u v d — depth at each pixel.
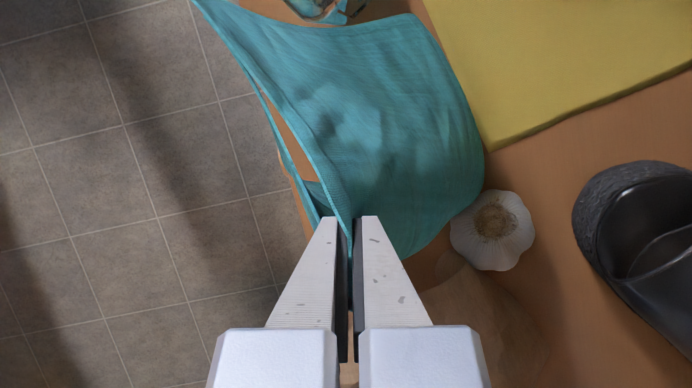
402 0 0.309
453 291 0.297
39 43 1.110
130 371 1.340
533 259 0.351
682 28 0.302
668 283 0.276
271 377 0.063
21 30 1.105
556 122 0.322
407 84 0.236
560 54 0.311
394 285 0.083
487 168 0.335
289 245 1.211
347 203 0.103
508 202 0.307
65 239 1.241
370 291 0.082
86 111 1.147
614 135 0.324
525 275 0.355
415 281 0.361
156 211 1.206
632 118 0.320
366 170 0.125
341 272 0.093
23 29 1.104
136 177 1.185
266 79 0.125
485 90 0.319
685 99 0.315
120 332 1.307
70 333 1.317
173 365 1.326
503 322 0.322
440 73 0.271
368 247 0.094
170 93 1.125
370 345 0.067
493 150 0.330
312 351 0.066
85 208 1.215
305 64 0.174
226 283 1.250
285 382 0.063
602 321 0.361
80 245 1.244
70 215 1.222
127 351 1.323
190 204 1.196
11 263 1.269
